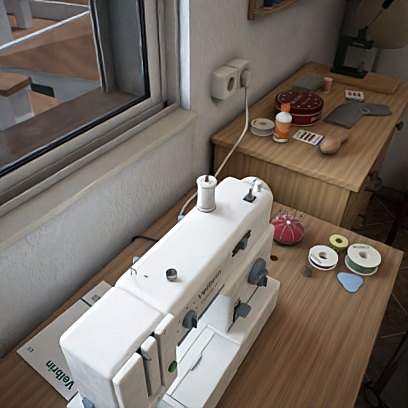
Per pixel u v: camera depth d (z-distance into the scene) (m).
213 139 1.149
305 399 0.671
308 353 0.738
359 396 1.414
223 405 0.659
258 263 0.650
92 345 0.424
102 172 0.785
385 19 1.498
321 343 0.755
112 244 0.940
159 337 0.442
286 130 1.105
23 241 0.700
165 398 0.583
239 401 0.665
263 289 0.746
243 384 0.688
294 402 0.667
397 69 1.938
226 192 0.643
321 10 1.620
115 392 0.421
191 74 0.969
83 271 0.881
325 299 0.836
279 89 1.432
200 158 1.170
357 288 0.858
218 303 0.630
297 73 1.562
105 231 0.898
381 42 1.556
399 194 2.264
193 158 1.133
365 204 1.696
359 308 0.821
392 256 0.941
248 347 0.714
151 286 0.488
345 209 1.069
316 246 0.939
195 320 0.489
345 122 1.219
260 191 0.648
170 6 0.875
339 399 0.673
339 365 0.721
